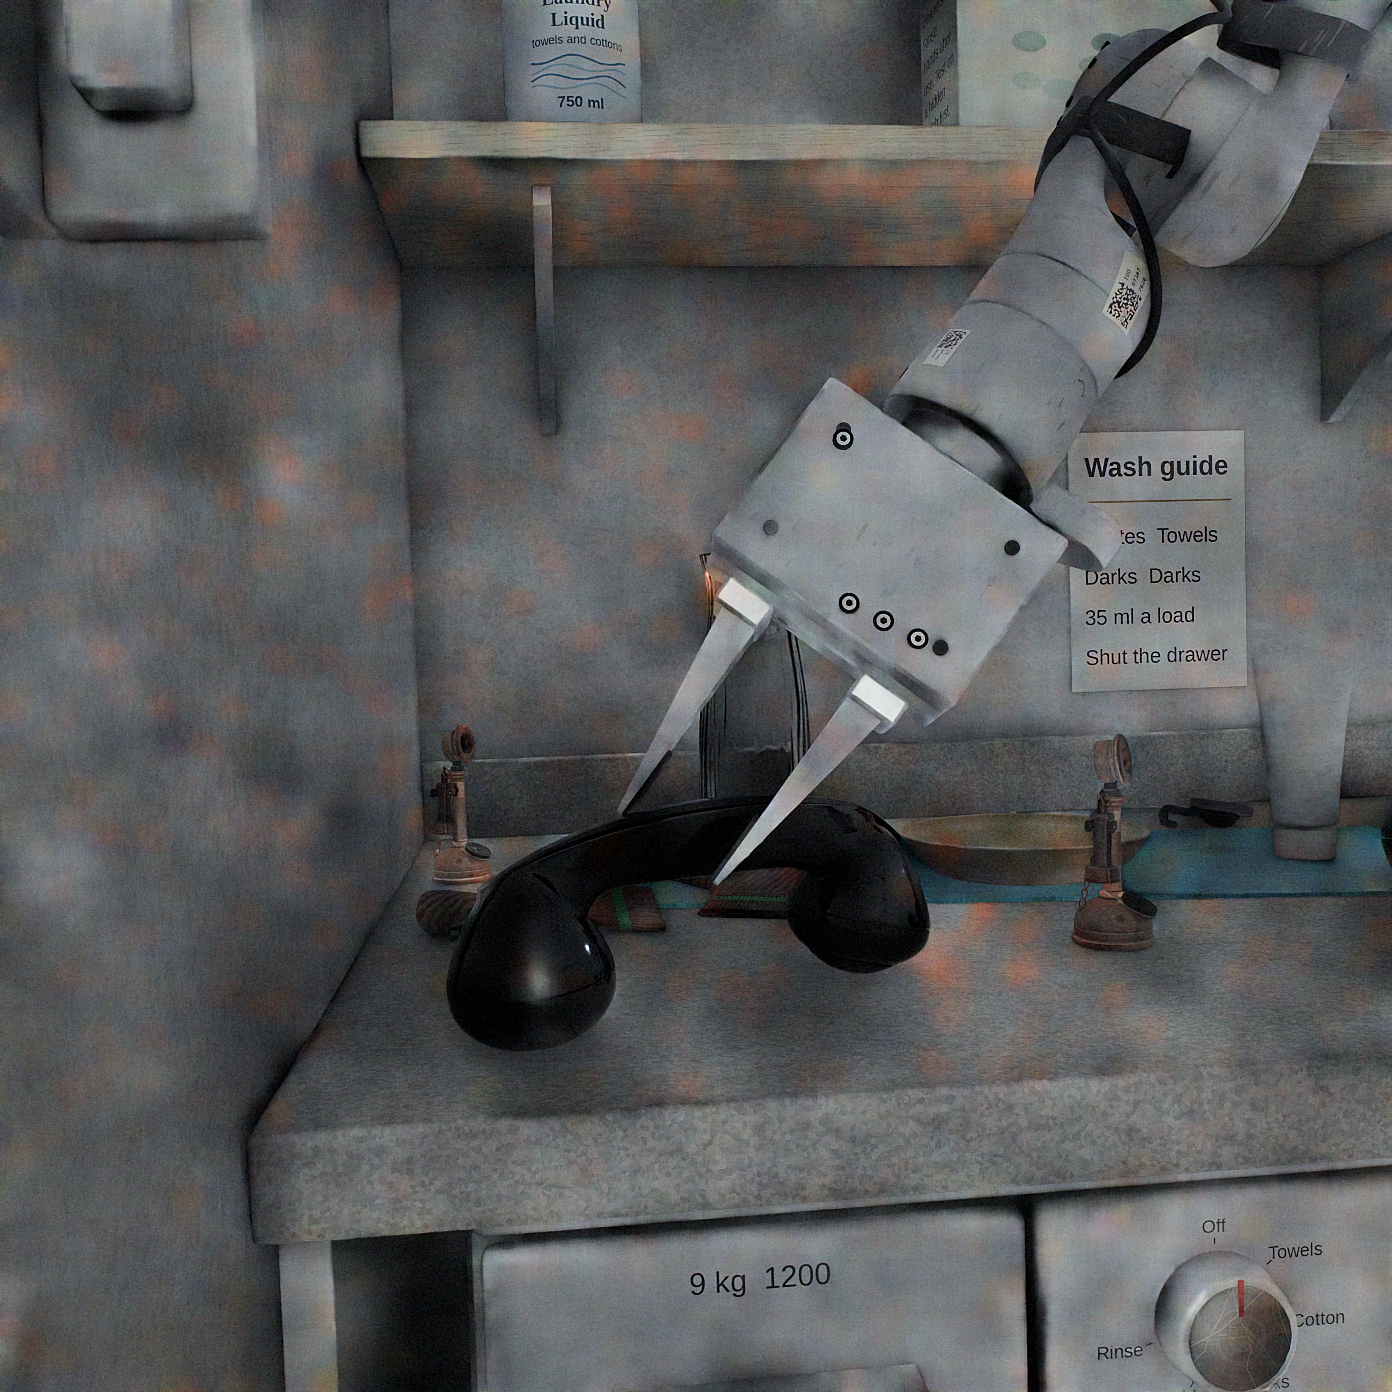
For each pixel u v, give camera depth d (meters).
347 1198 0.430
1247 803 1.114
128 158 0.246
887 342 1.086
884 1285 0.530
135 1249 0.321
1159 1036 0.499
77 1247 0.283
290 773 0.532
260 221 0.252
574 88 0.876
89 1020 0.295
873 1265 0.529
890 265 1.078
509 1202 0.436
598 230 0.961
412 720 1.012
